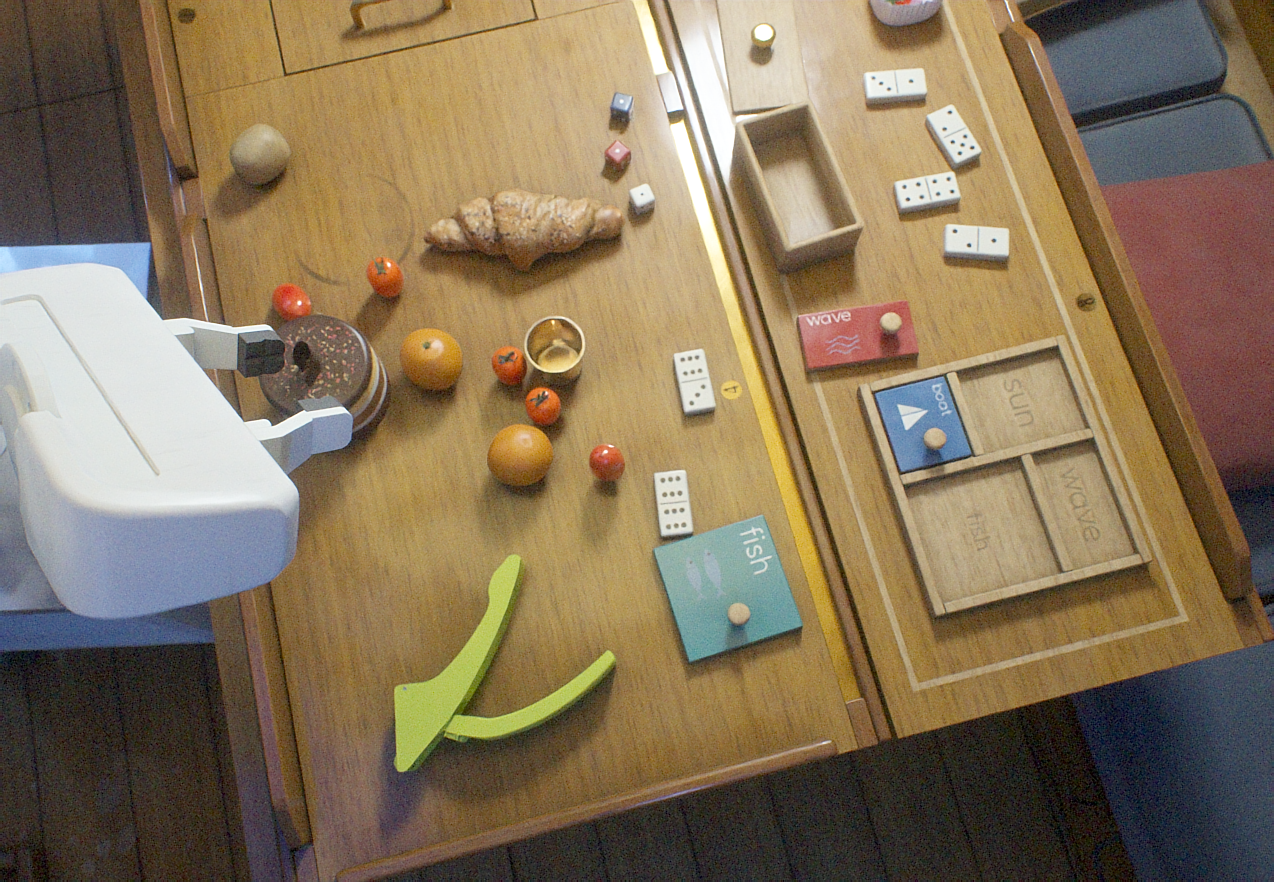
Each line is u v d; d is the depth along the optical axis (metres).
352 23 1.050
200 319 0.932
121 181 1.810
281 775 0.834
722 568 0.898
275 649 0.887
